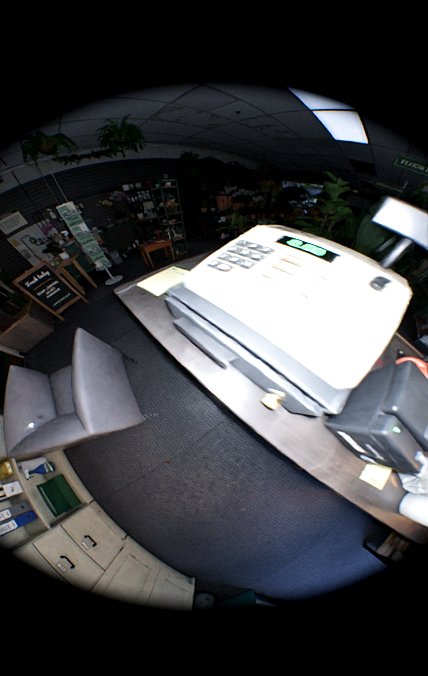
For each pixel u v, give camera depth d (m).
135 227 2.446
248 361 0.202
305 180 2.293
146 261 2.262
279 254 0.206
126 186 1.452
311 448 0.198
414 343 1.304
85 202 1.377
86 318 1.624
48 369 1.211
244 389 0.268
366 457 0.138
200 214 2.429
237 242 0.235
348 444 0.171
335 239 1.053
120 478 0.713
